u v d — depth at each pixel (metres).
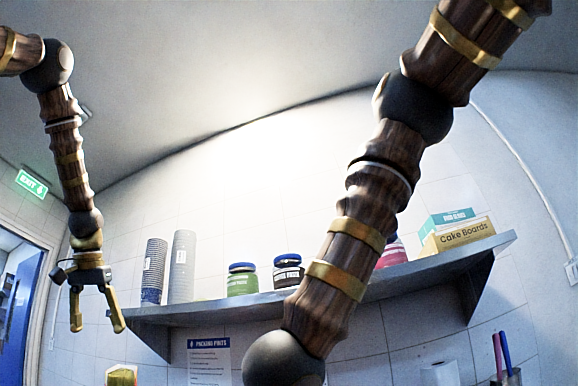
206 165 1.407
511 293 0.507
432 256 0.449
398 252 0.553
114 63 0.982
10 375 1.185
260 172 1.202
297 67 1.132
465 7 0.071
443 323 0.595
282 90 1.265
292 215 1.013
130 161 1.659
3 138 1.154
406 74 0.162
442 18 0.093
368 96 1.174
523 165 0.620
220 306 0.602
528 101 0.694
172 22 0.854
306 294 0.179
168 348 0.923
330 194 0.987
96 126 1.325
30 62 0.173
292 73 1.166
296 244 0.945
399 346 0.629
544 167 0.563
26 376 1.141
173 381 0.860
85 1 0.628
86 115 1.190
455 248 0.430
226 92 1.259
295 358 0.157
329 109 1.236
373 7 0.778
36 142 1.298
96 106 1.194
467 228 0.464
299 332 0.170
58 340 1.281
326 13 0.845
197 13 0.832
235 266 0.715
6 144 1.211
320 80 1.202
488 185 0.694
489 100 0.828
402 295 0.698
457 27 0.087
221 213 1.176
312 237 0.931
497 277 0.557
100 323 1.175
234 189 1.217
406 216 0.809
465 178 0.755
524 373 0.362
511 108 0.744
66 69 0.236
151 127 1.418
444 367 0.416
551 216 0.491
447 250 0.438
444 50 0.110
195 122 1.430
